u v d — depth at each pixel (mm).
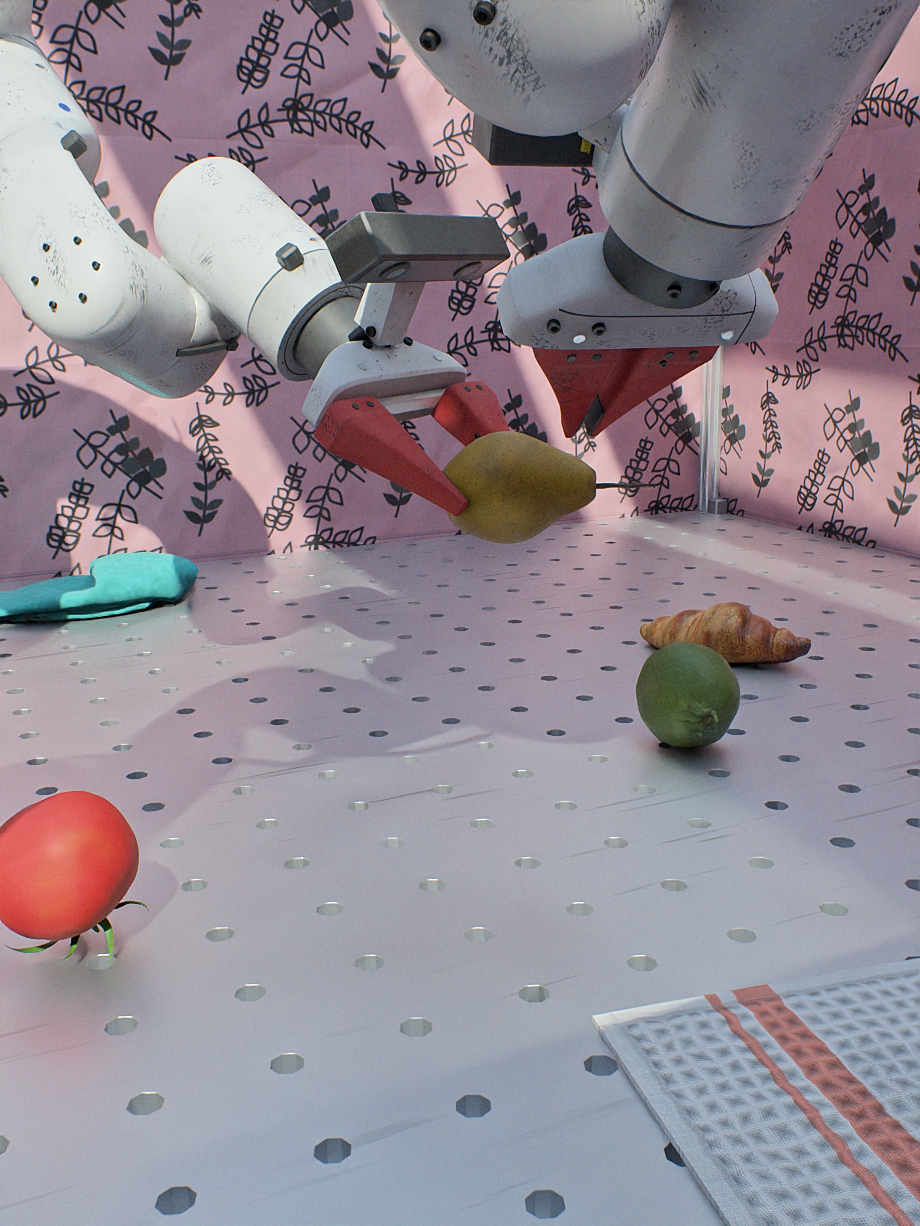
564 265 498
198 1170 380
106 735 769
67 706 827
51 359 1180
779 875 567
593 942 511
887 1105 400
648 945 508
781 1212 354
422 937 517
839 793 659
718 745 733
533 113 362
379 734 770
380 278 626
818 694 823
